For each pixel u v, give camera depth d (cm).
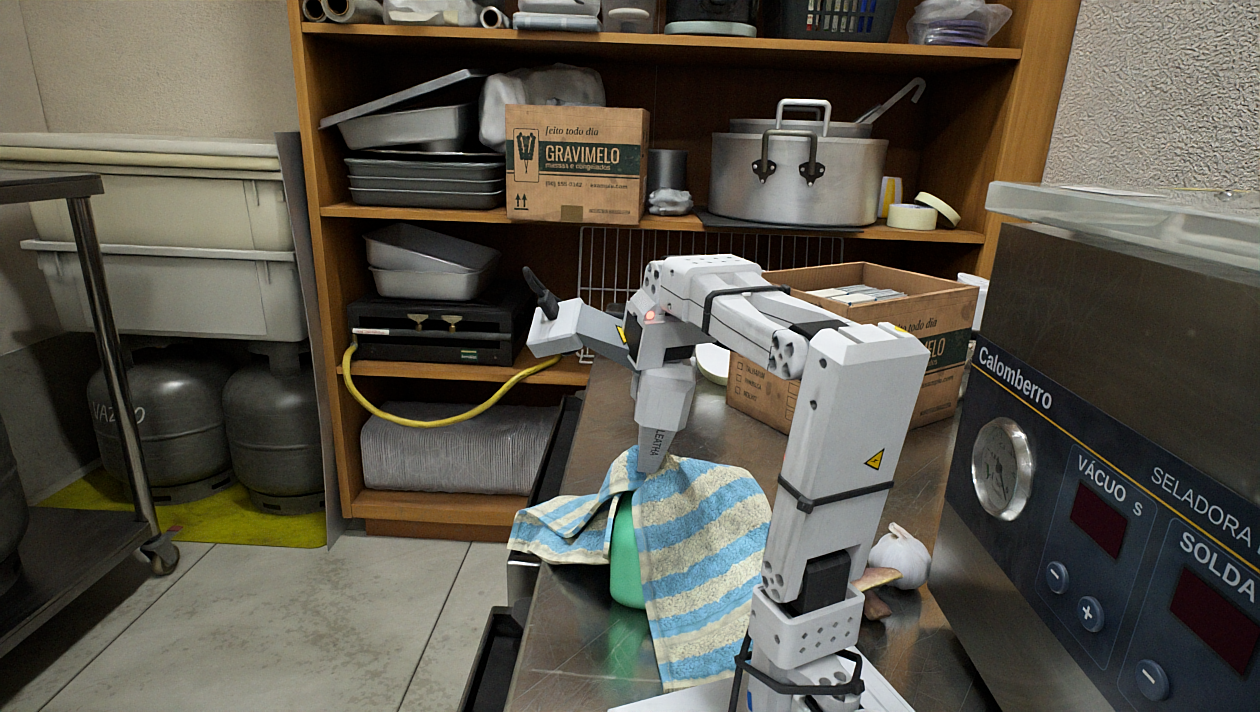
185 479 188.7
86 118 193.1
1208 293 28.4
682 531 50.6
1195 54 106.2
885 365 29.3
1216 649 27.0
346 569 167.6
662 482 50.6
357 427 178.2
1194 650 28.1
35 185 120.3
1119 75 123.3
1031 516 40.1
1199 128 104.7
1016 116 142.0
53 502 189.8
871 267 101.5
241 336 175.8
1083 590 35.1
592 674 46.8
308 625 148.3
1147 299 31.8
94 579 138.3
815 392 29.8
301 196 152.2
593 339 44.8
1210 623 27.3
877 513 33.9
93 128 193.9
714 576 52.5
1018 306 42.8
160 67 188.2
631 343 45.1
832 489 31.4
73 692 128.5
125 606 151.5
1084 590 35.1
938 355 87.4
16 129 184.5
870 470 32.1
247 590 158.4
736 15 141.9
